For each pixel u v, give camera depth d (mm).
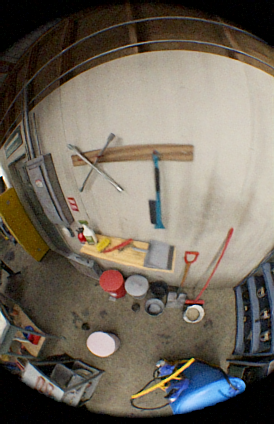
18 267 1646
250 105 285
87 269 1484
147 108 485
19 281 1361
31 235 1751
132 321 1118
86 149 703
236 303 979
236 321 781
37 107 529
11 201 1303
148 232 983
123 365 541
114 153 661
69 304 1258
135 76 374
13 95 441
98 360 567
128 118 538
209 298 1235
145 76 367
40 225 1855
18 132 689
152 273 1401
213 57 175
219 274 1117
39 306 1081
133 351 735
